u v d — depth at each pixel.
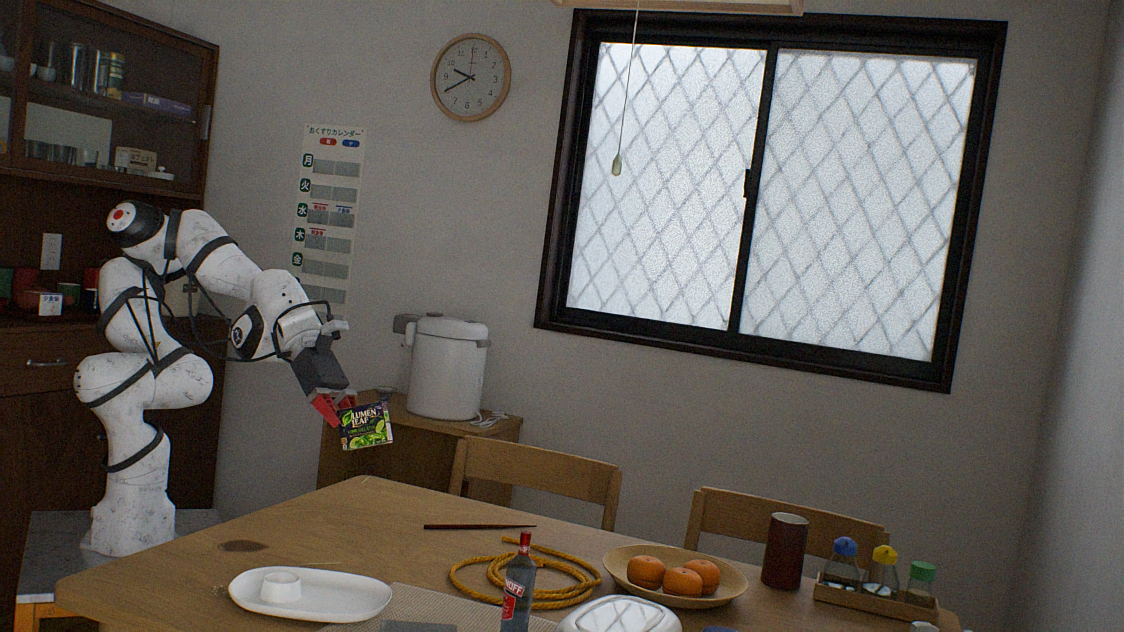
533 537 1.650
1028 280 2.327
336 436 2.756
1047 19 2.289
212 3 3.186
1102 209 2.013
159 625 1.115
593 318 2.856
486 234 2.849
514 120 2.804
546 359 2.794
